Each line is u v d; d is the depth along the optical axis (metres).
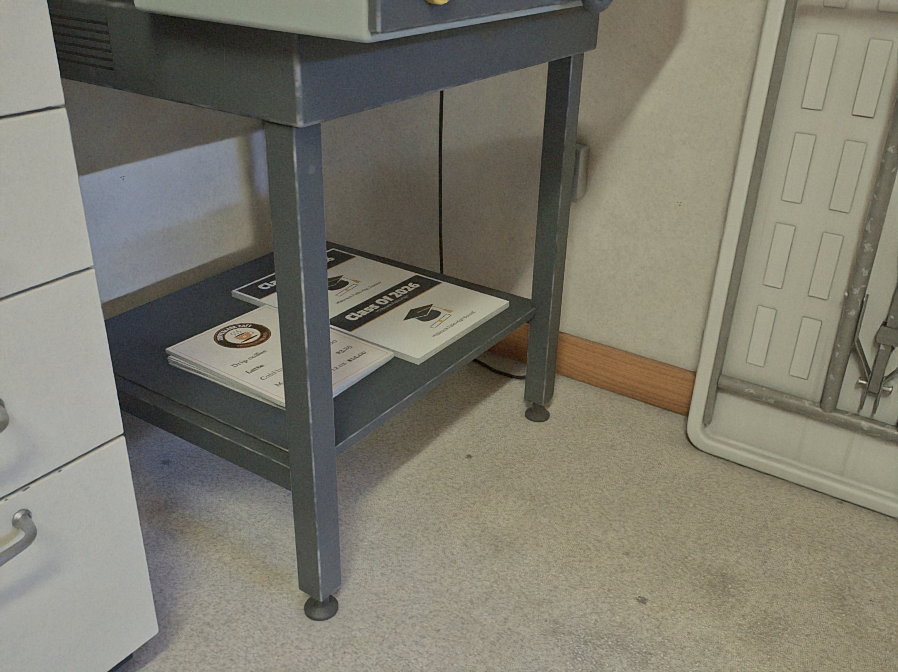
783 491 1.525
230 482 1.503
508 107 1.722
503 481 1.528
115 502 0.978
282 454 1.168
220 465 1.546
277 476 1.164
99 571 0.986
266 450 1.175
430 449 1.609
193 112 1.811
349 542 1.373
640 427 1.697
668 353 1.726
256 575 1.301
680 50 1.495
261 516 1.424
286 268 0.986
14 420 0.842
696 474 1.563
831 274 1.408
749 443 1.588
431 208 1.922
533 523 1.428
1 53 0.736
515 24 1.177
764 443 1.572
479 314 1.543
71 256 0.845
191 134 1.823
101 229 1.702
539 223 1.531
